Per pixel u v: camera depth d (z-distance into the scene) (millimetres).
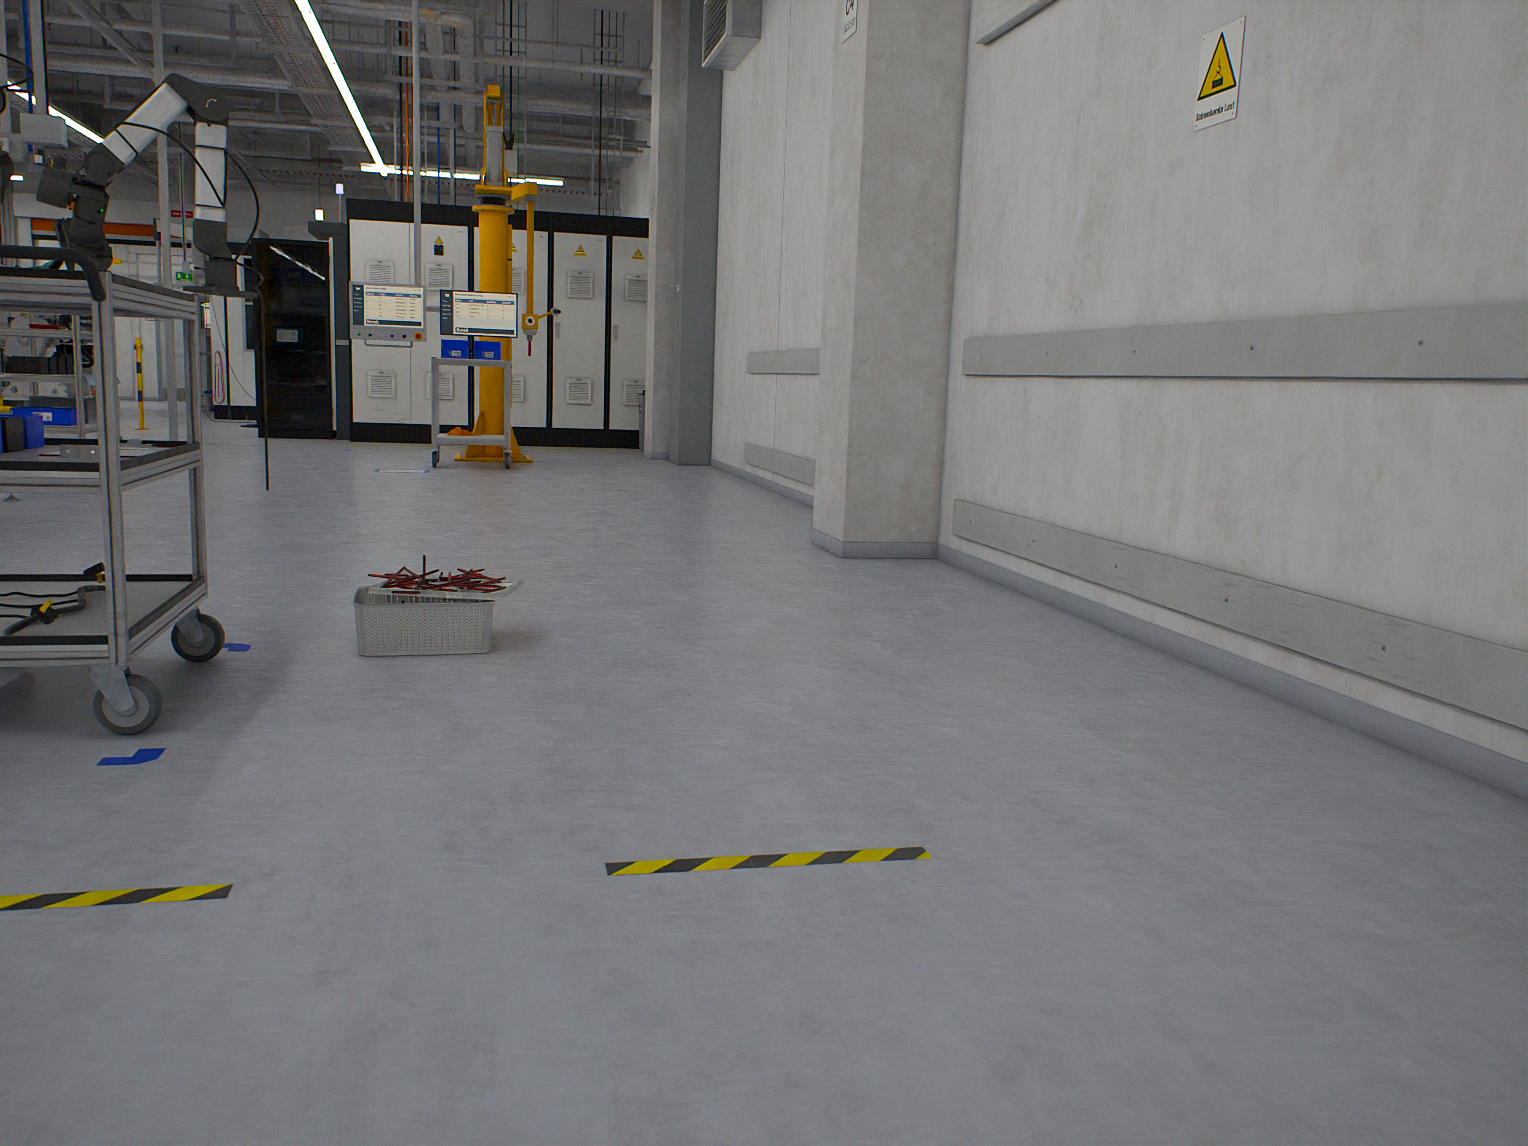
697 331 10575
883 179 5127
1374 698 2793
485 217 10170
